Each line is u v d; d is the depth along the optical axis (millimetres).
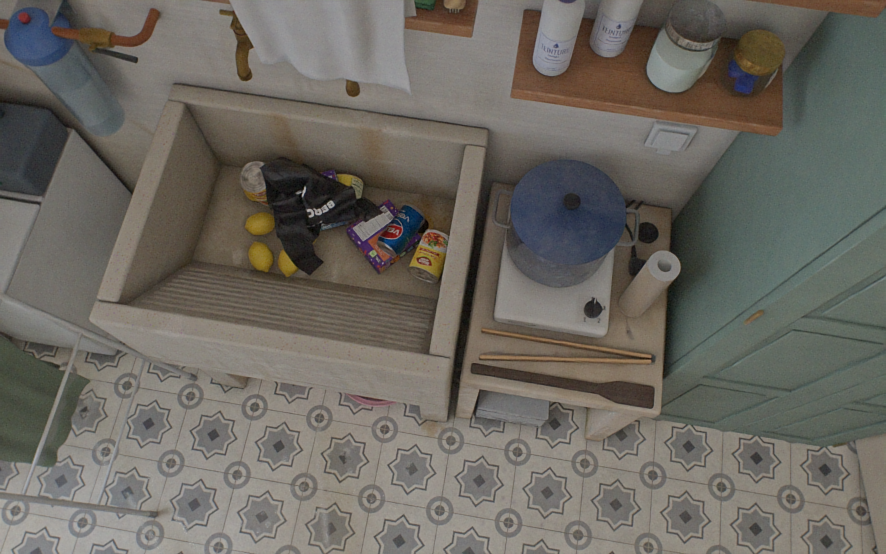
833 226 944
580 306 1550
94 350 2159
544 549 2016
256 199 1683
